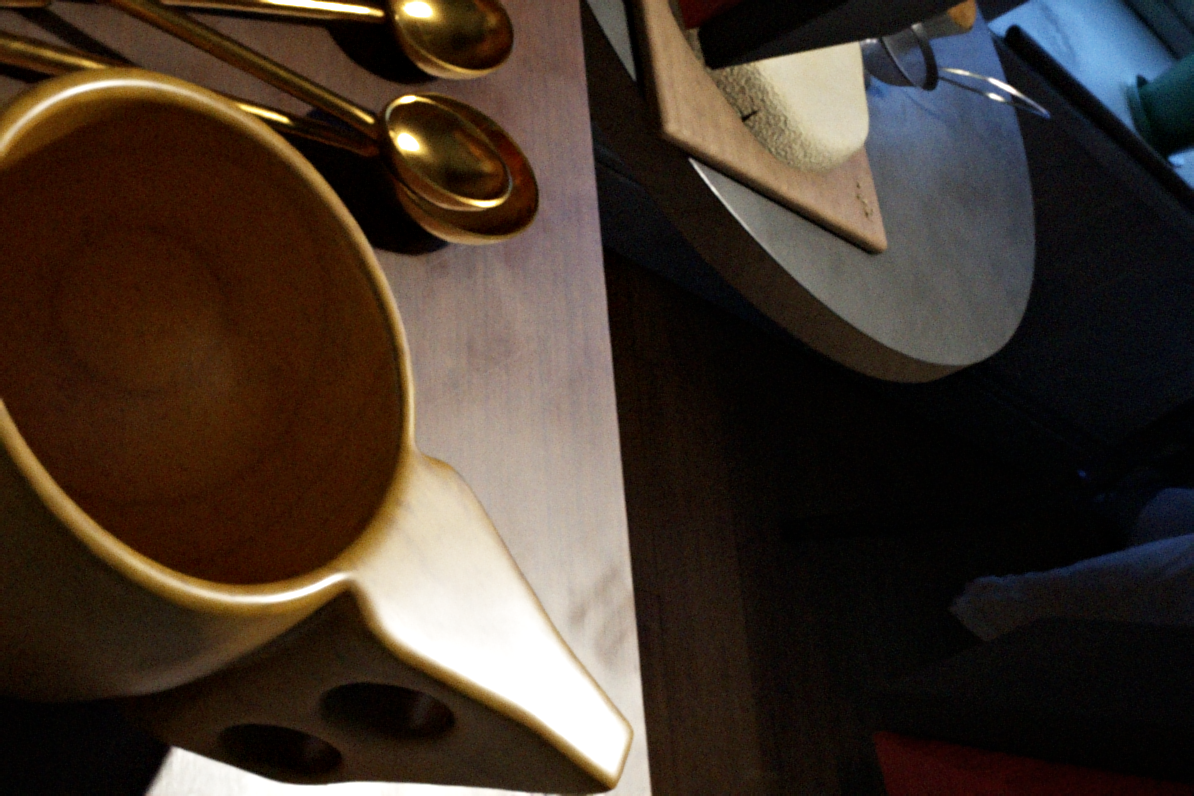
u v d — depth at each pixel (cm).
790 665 222.8
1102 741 5.8
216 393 29.6
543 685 26.9
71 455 29.2
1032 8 203.6
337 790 33.1
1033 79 194.3
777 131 90.0
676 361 228.0
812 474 245.2
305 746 29.6
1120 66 226.8
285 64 39.9
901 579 254.7
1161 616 181.3
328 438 28.1
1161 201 220.5
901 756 7.0
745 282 91.5
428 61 42.2
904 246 103.4
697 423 226.5
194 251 28.8
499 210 42.8
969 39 127.7
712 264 91.0
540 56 48.7
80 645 22.6
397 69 43.2
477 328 41.9
